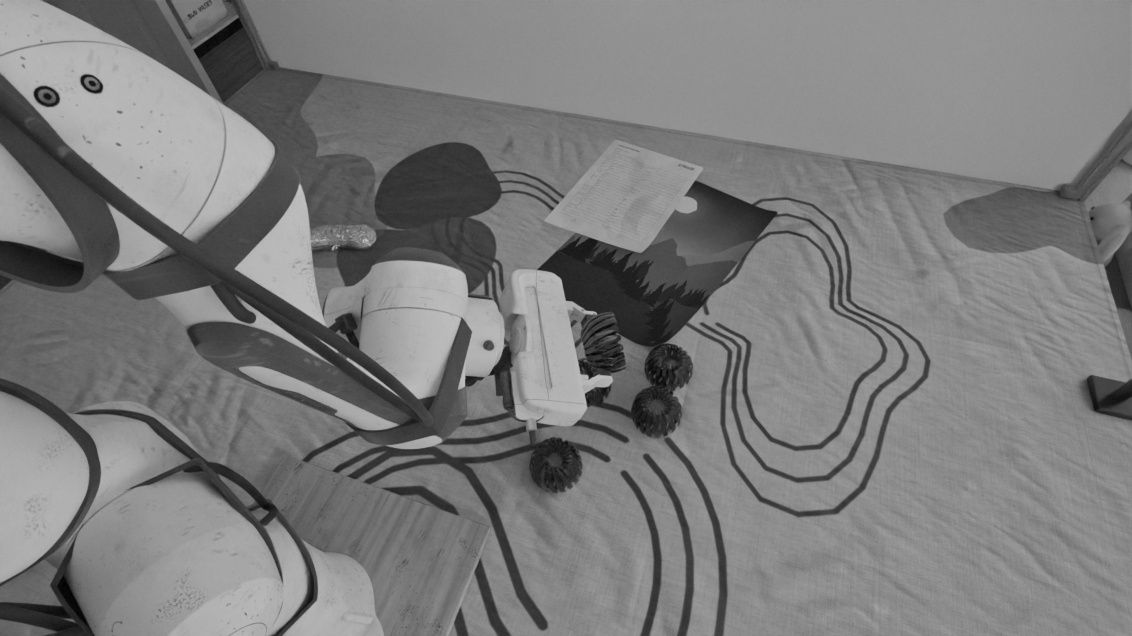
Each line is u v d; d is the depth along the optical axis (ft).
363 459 2.763
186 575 1.239
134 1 7.875
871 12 3.247
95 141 0.807
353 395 1.343
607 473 2.661
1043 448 2.634
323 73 4.971
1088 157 3.449
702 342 3.081
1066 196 3.606
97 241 0.839
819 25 3.387
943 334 3.039
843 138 3.865
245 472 2.751
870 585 2.321
